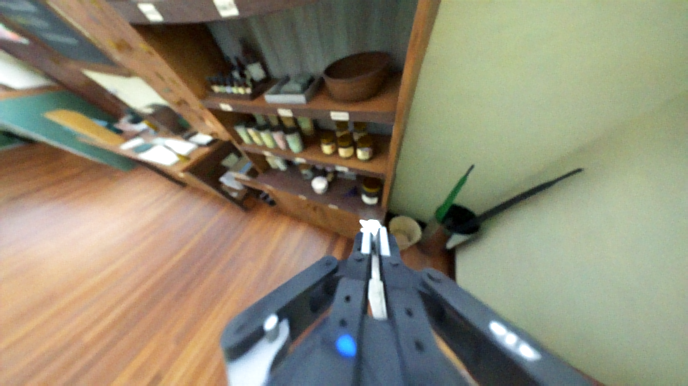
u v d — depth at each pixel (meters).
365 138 0.660
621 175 0.503
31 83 2.311
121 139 1.609
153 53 0.695
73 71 1.884
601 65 0.482
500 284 0.722
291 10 0.598
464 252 1.031
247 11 0.417
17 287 1.825
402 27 0.512
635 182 0.481
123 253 1.831
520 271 0.652
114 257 1.822
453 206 0.968
